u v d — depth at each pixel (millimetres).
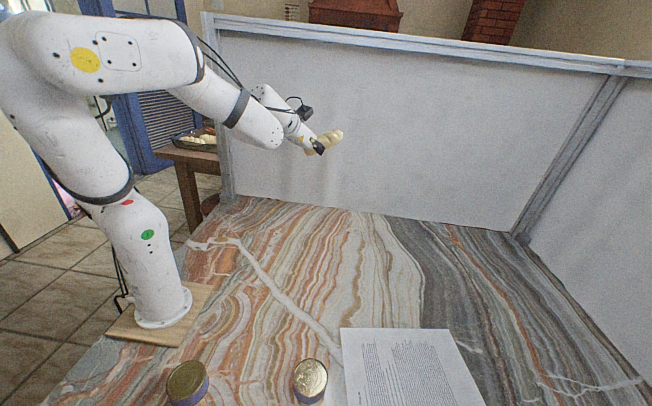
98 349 564
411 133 952
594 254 789
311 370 537
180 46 366
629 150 735
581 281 814
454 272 878
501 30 2479
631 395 593
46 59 276
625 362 661
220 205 1078
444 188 1048
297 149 1026
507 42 2522
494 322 724
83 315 1341
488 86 845
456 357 628
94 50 297
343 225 1045
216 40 824
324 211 1118
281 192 1143
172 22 366
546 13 2382
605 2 1802
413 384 567
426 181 1040
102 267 1612
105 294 1456
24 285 1454
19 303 1362
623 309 696
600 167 809
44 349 1189
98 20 298
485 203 1067
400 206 1115
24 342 1205
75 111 363
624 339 680
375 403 529
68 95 363
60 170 377
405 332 670
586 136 851
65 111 352
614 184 759
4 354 1156
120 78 327
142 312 597
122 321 610
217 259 821
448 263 913
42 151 356
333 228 1021
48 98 343
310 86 902
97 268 1602
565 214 909
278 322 660
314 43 833
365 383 559
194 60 388
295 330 646
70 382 509
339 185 1094
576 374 622
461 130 924
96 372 527
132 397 498
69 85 298
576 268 843
